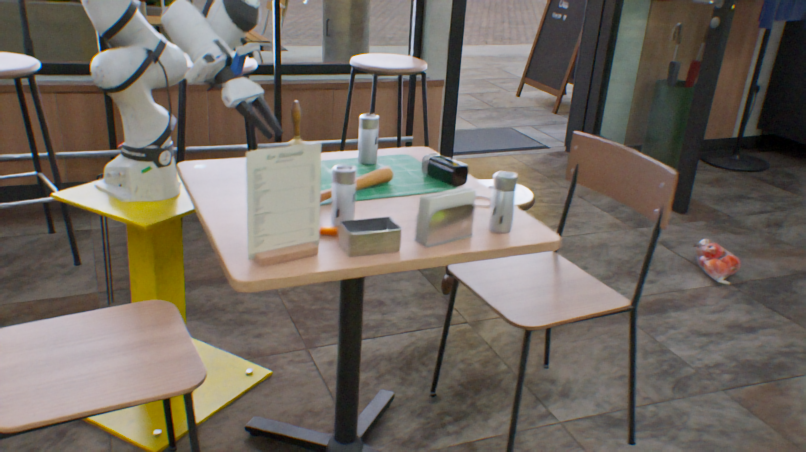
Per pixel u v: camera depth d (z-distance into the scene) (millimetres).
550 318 1934
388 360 2530
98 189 2105
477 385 2431
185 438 2127
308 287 2972
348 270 1446
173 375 1615
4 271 2966
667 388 2496
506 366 2543
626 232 3704
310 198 1464
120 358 1664
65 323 1785
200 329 2646
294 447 2112
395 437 2173
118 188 2085
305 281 1417
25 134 3495
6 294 2807
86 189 2100
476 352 2610
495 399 2369
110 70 1874
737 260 3291
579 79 4724
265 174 1392
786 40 4900
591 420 2308
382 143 4172
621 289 3130
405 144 4171
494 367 2532
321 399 2315
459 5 4046
